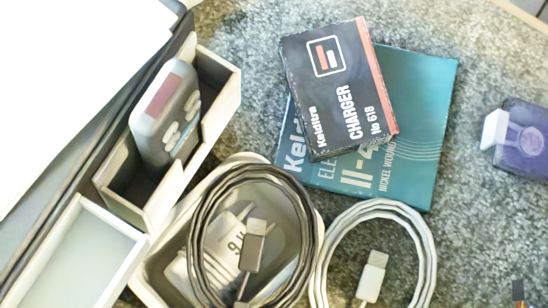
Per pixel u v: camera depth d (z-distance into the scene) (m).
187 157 0.719
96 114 0.626
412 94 0.871
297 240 0.847
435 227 0.859
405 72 0.874
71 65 0.627
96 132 0.625
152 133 0.599
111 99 0.628
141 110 0.599
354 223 0.845
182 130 0.654
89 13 0.633
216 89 0.736
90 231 0.650
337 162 0.859
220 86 0.724
